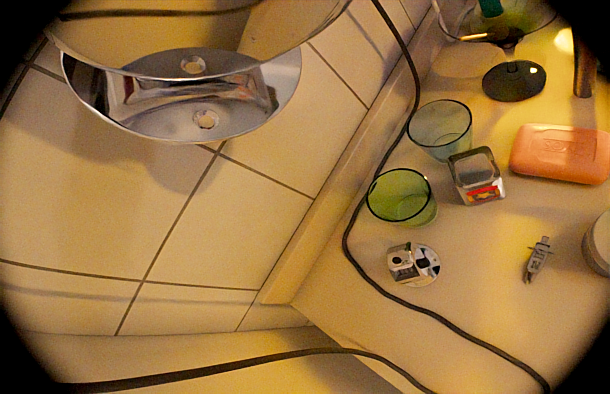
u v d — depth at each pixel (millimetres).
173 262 266
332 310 351
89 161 189
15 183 161
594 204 230
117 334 252
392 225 346
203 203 263
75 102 170
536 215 259
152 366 234
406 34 359
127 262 235
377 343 304
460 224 300
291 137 301
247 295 352
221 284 317
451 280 285
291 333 426
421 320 287
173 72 50
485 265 271
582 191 240
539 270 234
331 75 304
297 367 339
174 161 231
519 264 254
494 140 309
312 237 366
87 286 218
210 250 289
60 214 188
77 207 194
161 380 124
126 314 252
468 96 347
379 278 331
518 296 244
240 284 336
